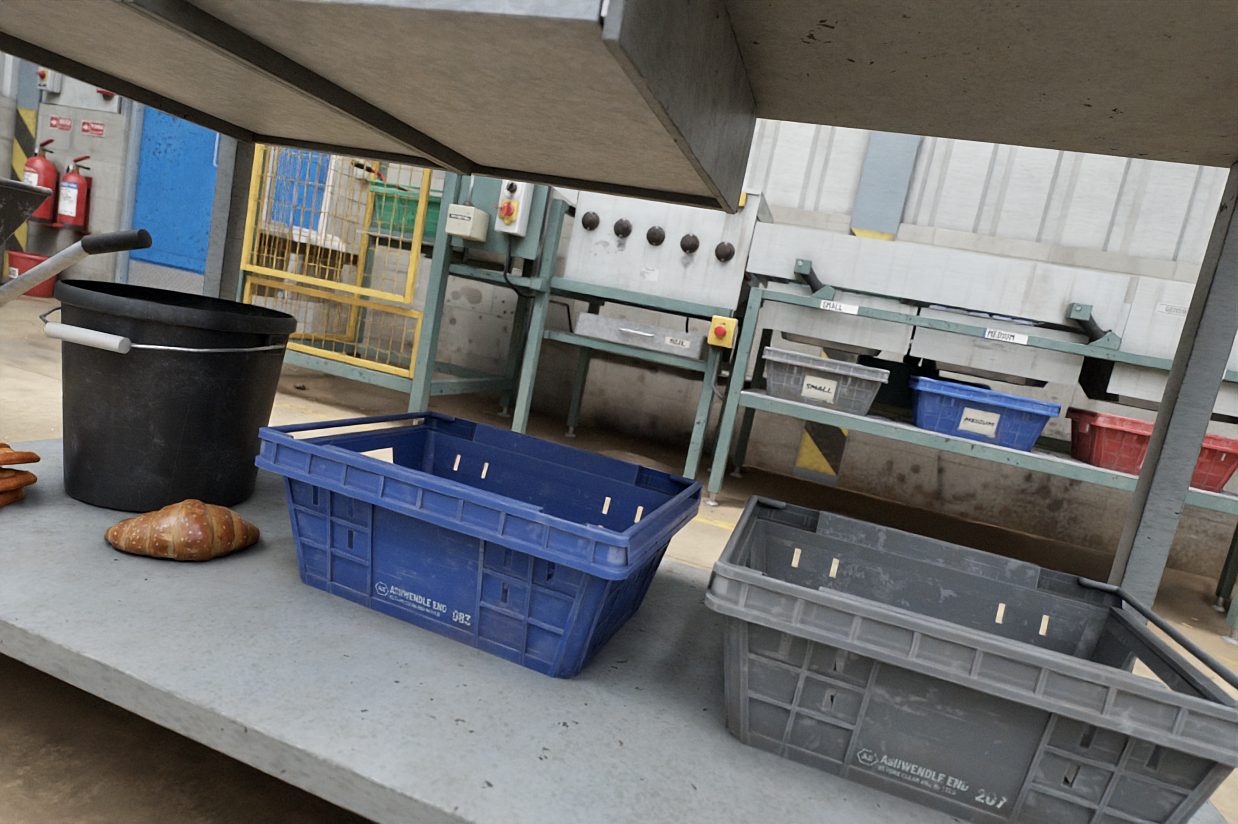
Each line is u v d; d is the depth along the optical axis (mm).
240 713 505
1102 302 2036
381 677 585
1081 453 2185
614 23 437
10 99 4512
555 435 3087
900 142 3014
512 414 3424
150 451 807
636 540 629
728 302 2386
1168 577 2649
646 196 985
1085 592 743
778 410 2270
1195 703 465
